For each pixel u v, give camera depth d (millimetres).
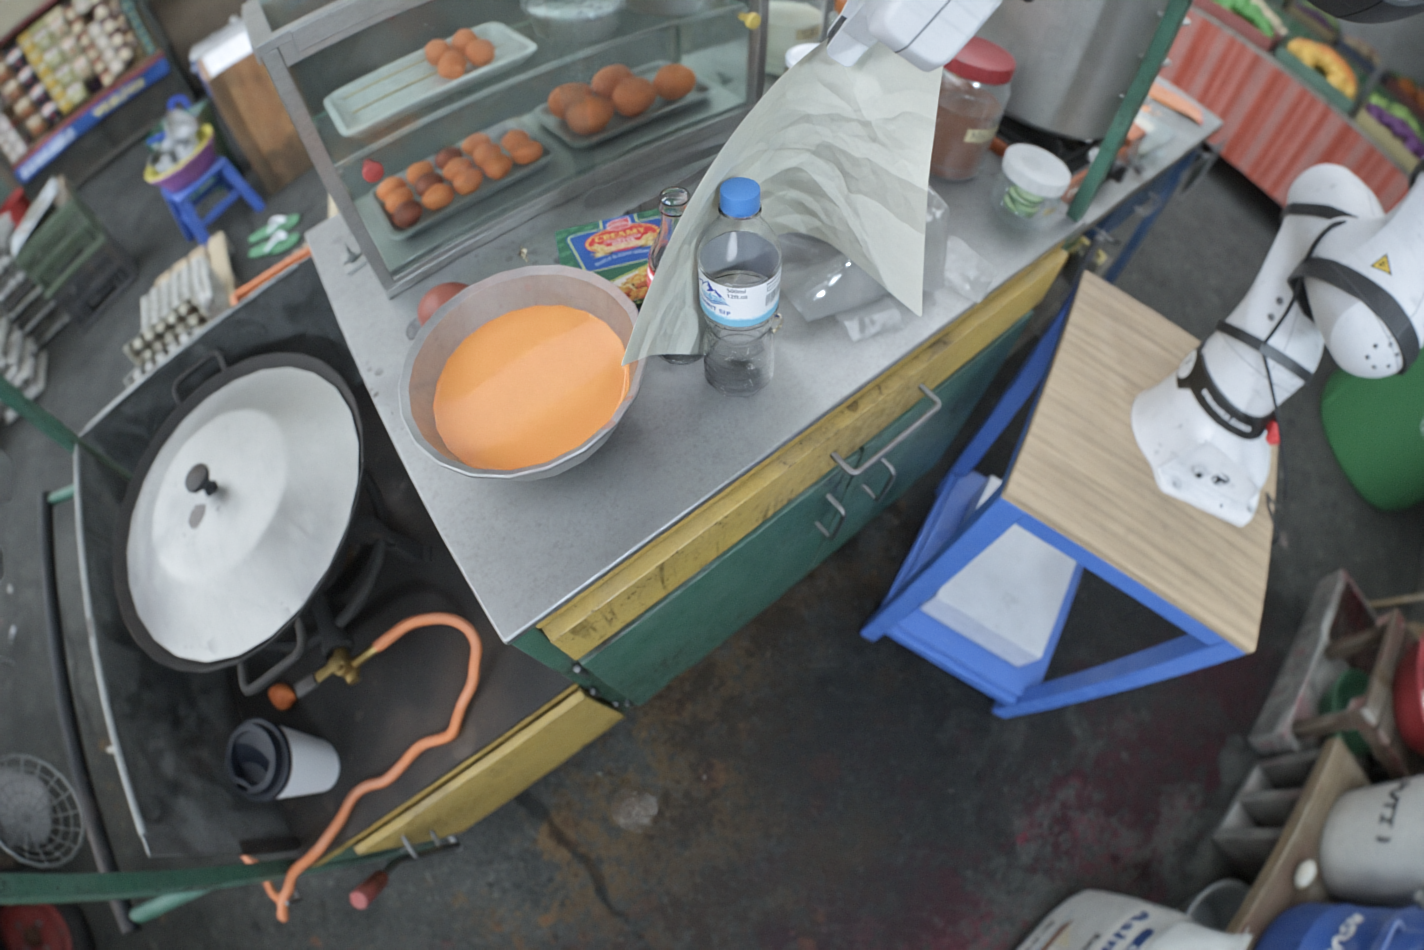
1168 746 1141
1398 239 276
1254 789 1044
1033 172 593
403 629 603
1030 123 686
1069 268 1453
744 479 531
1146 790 1097
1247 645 528
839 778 1141
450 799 652
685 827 1092
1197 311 1804
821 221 468
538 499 481
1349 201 333
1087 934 794
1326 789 797
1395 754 741
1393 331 284
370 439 799
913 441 866
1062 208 683
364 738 611
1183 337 735
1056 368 694
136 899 850
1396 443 1257
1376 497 1407
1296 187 403
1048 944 853
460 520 470
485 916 980
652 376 538
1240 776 1087
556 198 639
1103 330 729
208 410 559
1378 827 613
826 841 1081
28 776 888
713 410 522
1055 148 696
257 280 1442
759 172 404
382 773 594
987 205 672
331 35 341
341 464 539
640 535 469
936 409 632
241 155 2226
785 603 1314
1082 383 685
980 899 1012
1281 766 996
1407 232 268
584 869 1043
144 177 2257
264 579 470
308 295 673
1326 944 516
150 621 451
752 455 503
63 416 1509
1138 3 488
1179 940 622
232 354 639
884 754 1164
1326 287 341
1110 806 1087
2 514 1303
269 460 513
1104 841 1051
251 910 908
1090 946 758
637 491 486
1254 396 485
